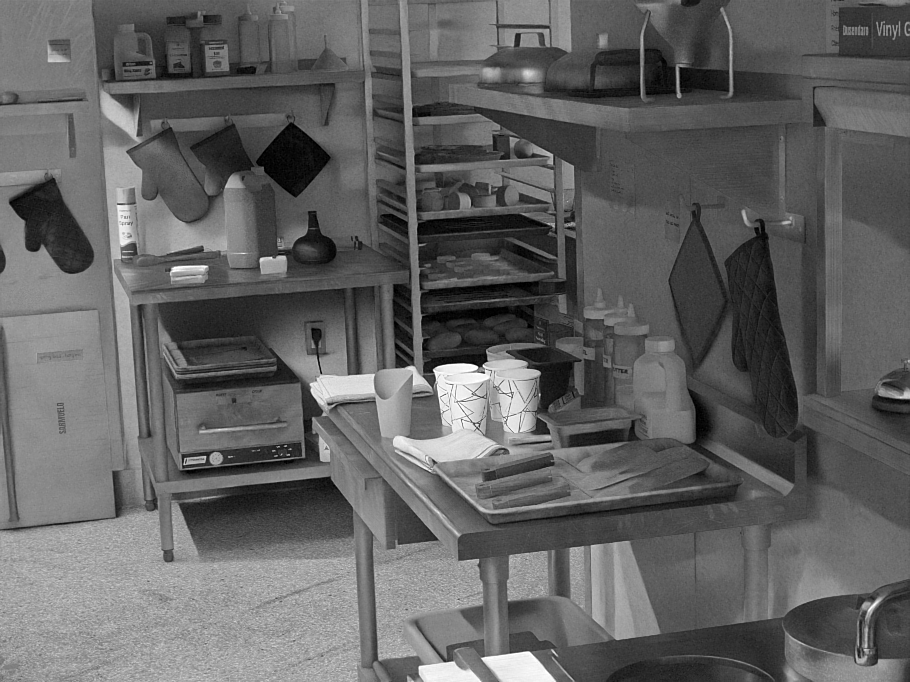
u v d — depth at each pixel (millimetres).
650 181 3547
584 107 2969
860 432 2242
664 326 3540
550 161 6550
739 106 2812
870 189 2659
